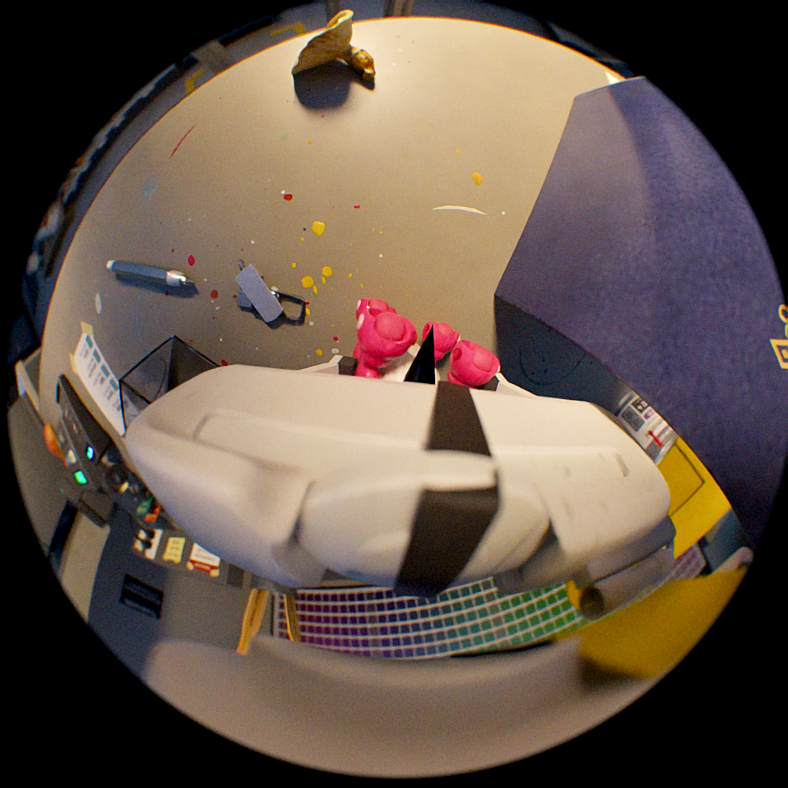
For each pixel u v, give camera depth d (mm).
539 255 125
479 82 65
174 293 127
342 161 105
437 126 94
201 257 119
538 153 103
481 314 182
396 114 86
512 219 138
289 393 77
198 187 87
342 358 137
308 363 186
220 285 136
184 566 291
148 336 138
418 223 137
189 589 980
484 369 116
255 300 143
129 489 271
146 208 76
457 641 974
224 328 155
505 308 181
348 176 112
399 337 102
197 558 312
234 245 122
